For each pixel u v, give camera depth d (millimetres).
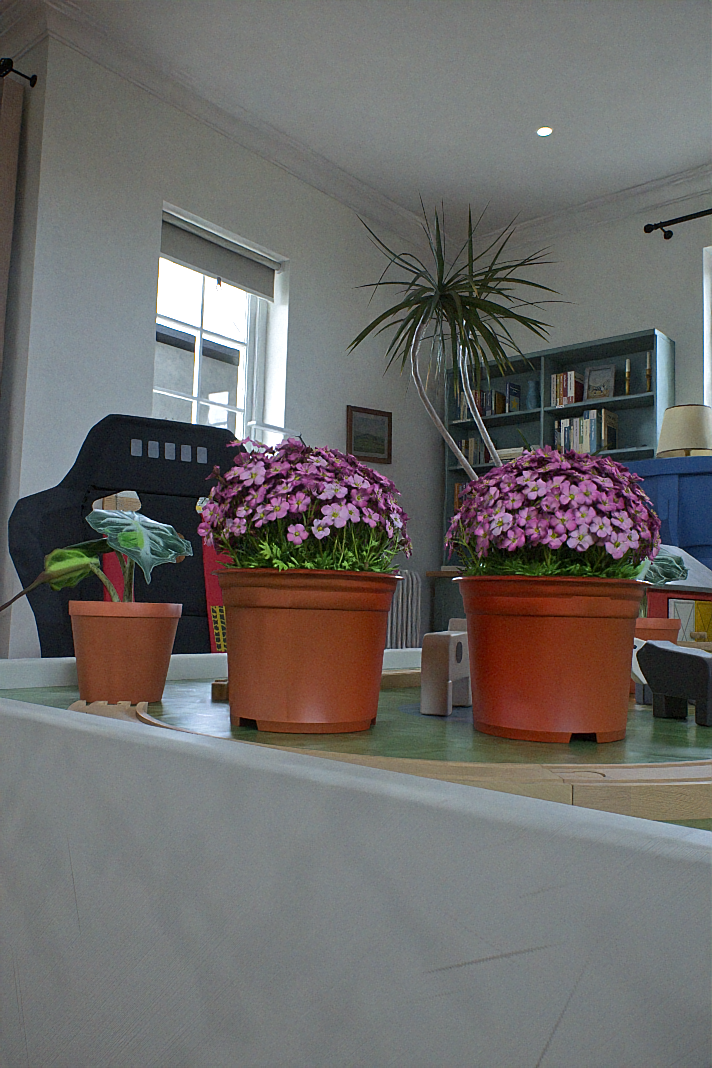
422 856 227
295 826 259
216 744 296
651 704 685
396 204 4889
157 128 3770
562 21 3352
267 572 470
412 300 2314
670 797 299
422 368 5231
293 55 3608
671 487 1823
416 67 3663
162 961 294
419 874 227
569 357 4753
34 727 363
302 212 4463
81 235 3461
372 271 4891
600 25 3368
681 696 581
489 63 3622
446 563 5075
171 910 293
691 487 1817
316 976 248
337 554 480
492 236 5240
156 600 1660
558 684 467
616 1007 190
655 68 3622
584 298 4893
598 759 419
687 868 183
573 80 3720
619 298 4752
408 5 3289
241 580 484
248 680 485
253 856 269
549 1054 199
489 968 211
